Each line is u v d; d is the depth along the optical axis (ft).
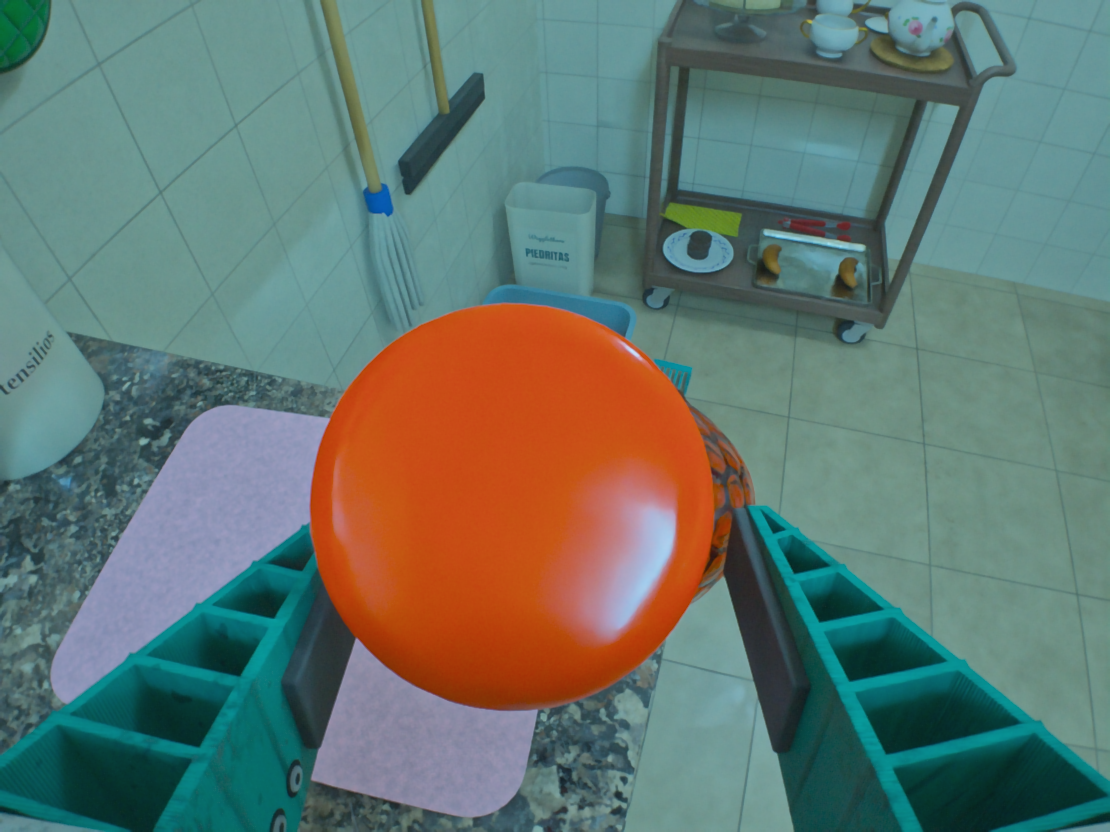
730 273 5.769
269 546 1.360
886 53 4.195
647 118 6.133
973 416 5.221
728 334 5.883
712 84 5.710
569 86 6.095
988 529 4.575
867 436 5.137
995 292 6.159
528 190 5.673
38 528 1.411
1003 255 6.085
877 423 5.213
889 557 4.484
